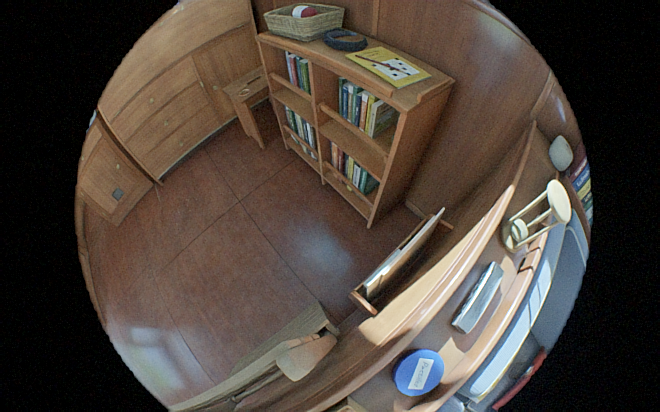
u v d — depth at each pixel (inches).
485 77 17.12
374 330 12.67
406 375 7.33
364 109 29.95
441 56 19.76
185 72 36.22
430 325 8.97
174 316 38.39
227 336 37.51
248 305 40.46
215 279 42.55
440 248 18.46
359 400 7.55
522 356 18.57
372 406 7.35
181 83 37.59
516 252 9.96
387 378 8.00
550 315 15.06
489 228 9.43
